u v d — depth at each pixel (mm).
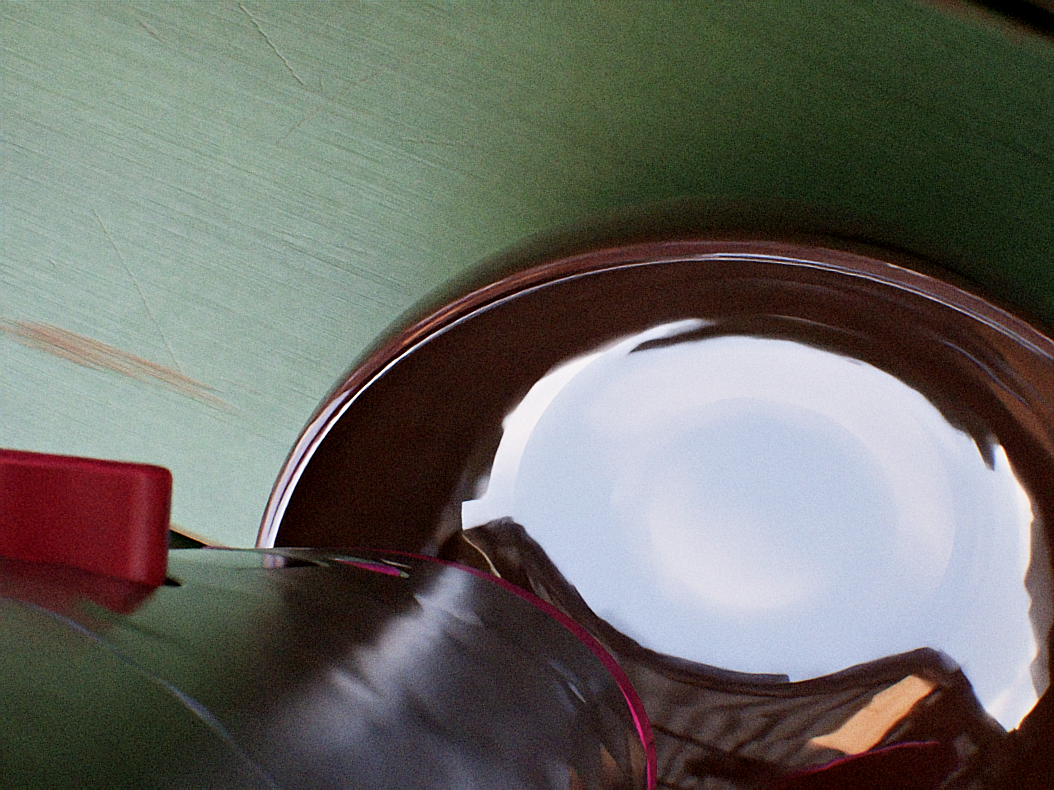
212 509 256
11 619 73
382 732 93
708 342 215
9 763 56
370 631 112
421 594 138
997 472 215
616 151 215
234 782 70
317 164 224
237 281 235
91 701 67
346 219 228
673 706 244
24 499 96
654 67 209
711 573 234
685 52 207
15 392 252
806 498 225
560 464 229
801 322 211
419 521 227
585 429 225
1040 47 198
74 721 64
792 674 239
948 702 231
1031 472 211
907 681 234
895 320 205
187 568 108
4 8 221
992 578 223
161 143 227
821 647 236
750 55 206
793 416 219
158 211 232
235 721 77
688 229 169
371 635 111
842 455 221
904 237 171
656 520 231
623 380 221
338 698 92
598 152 216
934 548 224
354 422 201
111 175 231
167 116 225
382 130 220
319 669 95
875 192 211
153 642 81
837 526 226
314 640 100
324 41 215
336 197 226
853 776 238
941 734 232
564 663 150
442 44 213
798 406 218
